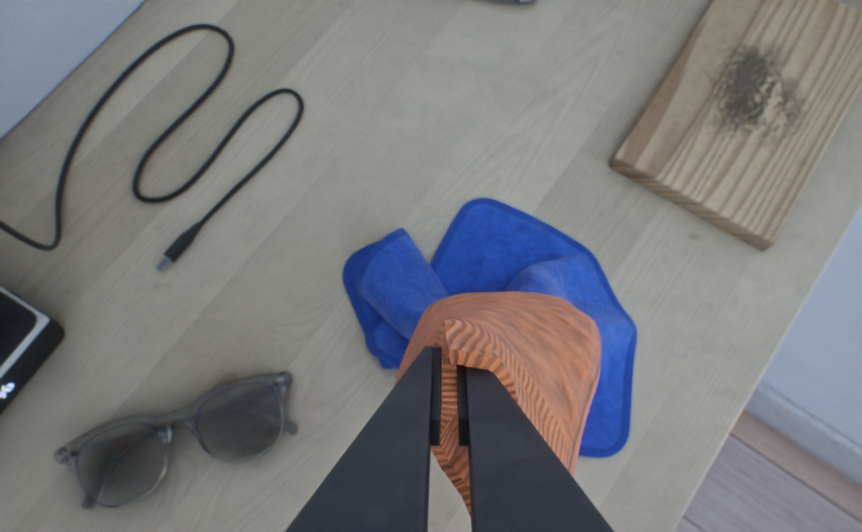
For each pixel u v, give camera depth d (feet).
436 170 1.703
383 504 0.369
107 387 1.530
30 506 1.455
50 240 1.632
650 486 1.483
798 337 3.485
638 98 1.773
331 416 1.517
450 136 1.733
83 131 1.709
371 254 1.555
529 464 0.403
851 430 3.941
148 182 1.681
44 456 1.485
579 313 0.851
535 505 0.367
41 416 1.510
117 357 1.550
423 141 1.727
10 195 1.664
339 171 1.698
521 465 0.402
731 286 1.623
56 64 1.724
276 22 1.825
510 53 1.809
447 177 1.698
